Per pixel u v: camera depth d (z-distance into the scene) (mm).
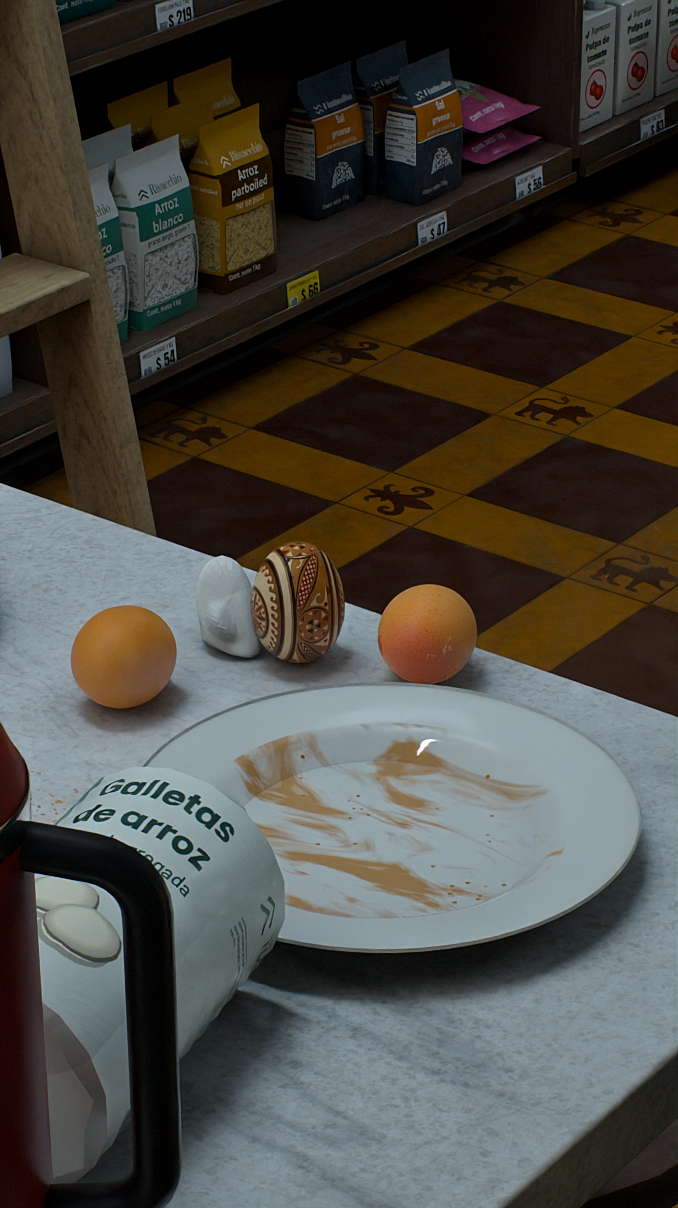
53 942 1007
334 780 1269
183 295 3424
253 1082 1088
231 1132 1061
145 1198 898
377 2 4068
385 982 1144
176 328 3396
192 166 3438
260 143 3482
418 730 1286
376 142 3761
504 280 3851
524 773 1257
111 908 1031
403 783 1267
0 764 840
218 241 3465
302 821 1240
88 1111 991
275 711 1294
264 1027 1118
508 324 3717
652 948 1164
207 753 1264
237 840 1089
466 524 3208
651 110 4099
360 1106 1075
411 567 3117
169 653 1323
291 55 4006
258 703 1298
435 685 1309
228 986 1074
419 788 1263
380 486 3295
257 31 3933
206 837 1079
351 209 3747
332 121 3680
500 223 4002
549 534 3186
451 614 1330
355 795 1258
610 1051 1104
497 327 3708
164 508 3247
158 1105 882
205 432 3427
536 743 1271
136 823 1072
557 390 3532
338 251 3615
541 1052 1103
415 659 1326
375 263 3664
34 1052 881
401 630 1327
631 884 1205
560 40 3907
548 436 3414
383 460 3356
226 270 3477
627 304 3775
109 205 3295
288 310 3532
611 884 1205
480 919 1150
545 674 1362
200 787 1098
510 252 3943
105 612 1323
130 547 1480
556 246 3962
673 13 4120
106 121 3741
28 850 847
